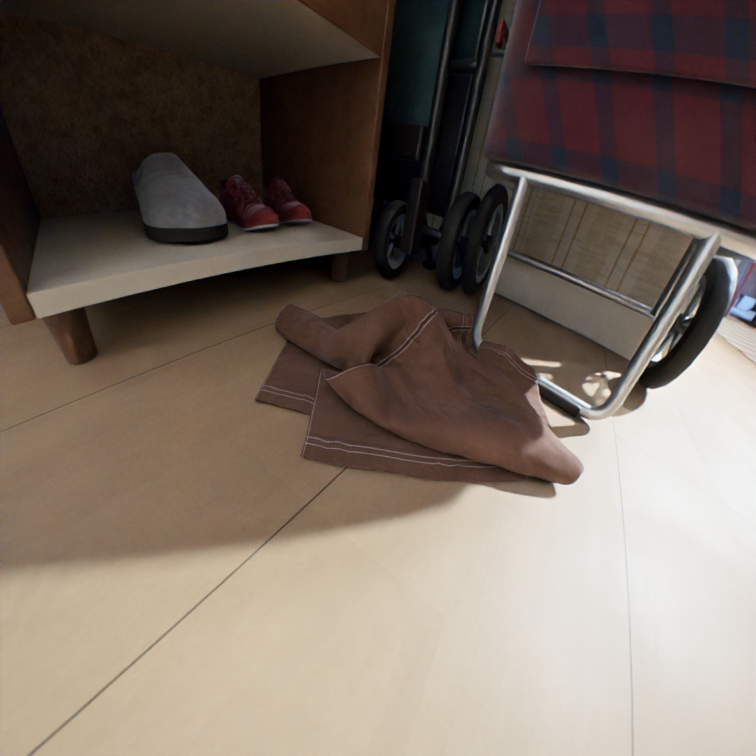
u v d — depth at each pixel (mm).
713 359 578
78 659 88
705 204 159
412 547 149
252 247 289
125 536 125
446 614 125
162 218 251
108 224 309
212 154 446
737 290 1400
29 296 155
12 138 258
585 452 229
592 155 197
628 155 181
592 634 123
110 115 322
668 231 353
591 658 115
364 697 99
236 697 93
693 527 180
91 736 75
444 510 169
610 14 154
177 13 237
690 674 110
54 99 273
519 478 192
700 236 171
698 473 231
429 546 150
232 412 202
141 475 151
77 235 262
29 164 278
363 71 316
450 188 490
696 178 158
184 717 85
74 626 95
